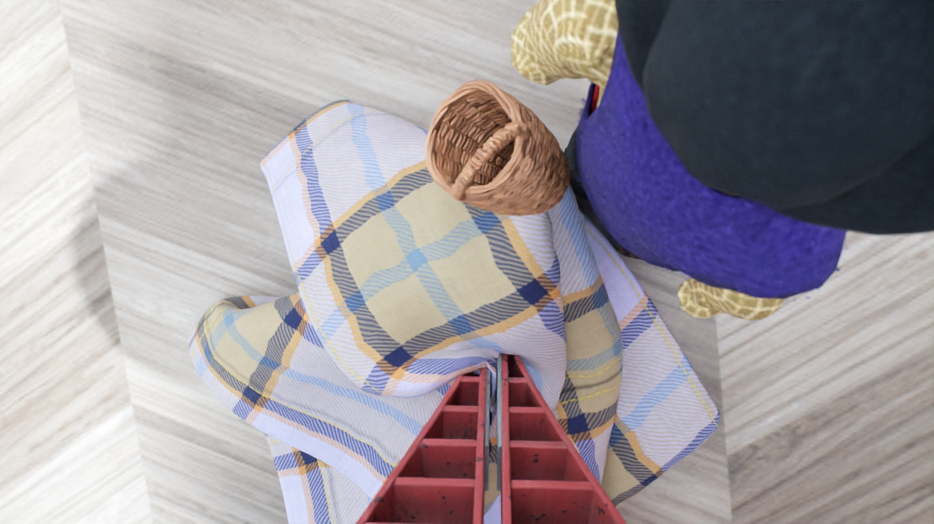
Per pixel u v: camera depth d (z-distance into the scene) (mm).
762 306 83
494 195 116
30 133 234
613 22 75
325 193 189
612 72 76
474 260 158
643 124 74
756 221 69
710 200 70
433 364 162
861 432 211
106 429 245
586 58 78
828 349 209
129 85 228
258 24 219
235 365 211
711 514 221
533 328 162
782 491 217
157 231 233
